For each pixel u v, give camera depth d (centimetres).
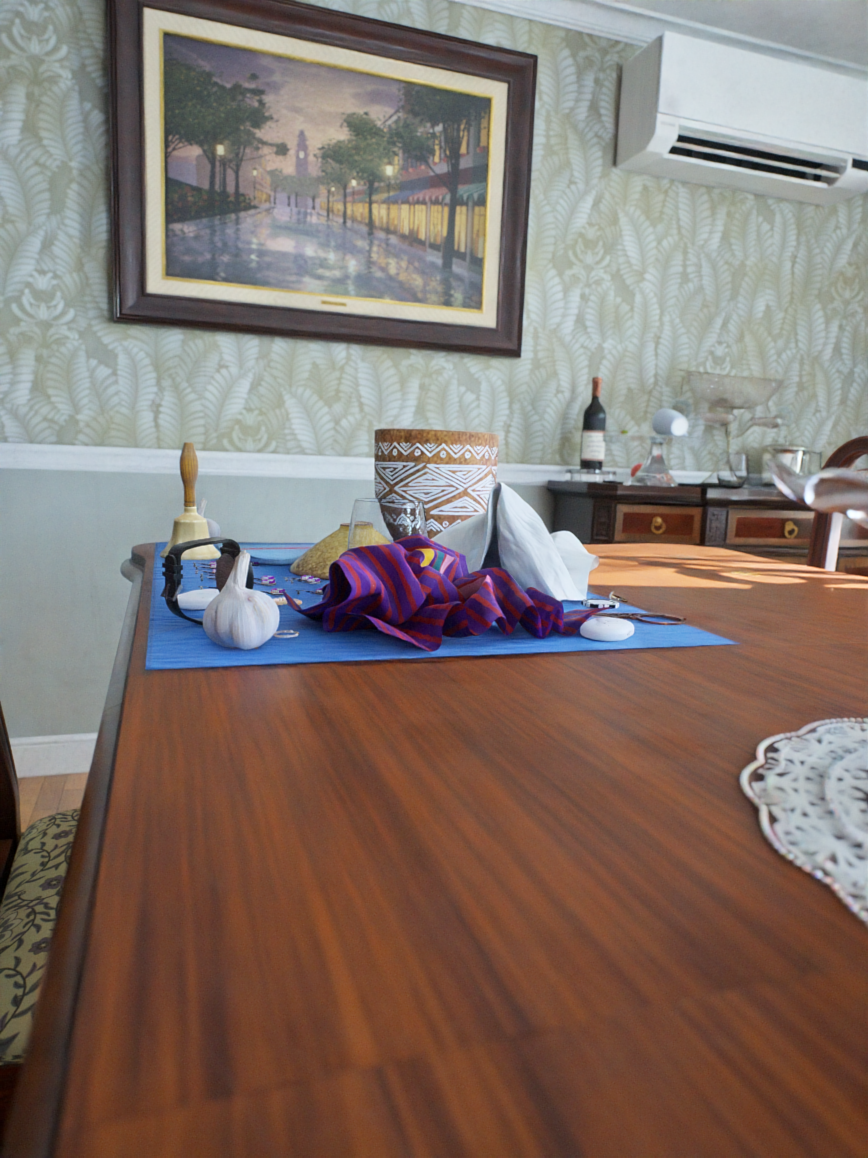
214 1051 20.3
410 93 228.8
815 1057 20.9
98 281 212.2
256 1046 20.5
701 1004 22.8
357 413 239.9
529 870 29.9
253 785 36.6
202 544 67.2
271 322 223.5
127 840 31.0
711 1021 22.1
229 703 48.3
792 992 23.5
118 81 202.2
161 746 40.9
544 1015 22.1
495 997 22.8
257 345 227.7
